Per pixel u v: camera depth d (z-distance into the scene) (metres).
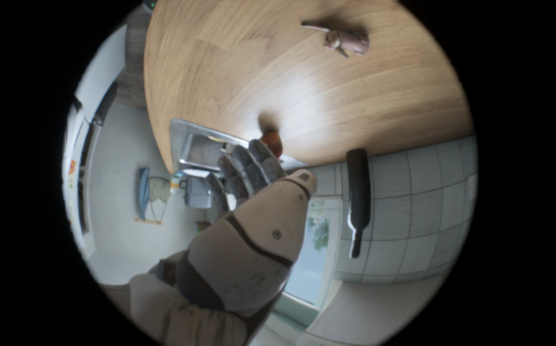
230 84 0.124
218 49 0.073
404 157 0.242
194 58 0.076
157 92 0.104
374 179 0.325
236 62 0.093
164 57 0.058
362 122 0.176
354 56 0.067
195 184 1.020
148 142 1.132
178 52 0.061
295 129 0.232
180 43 0.052
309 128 0.224
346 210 0.382
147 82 0.078
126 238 0.618
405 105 0.094
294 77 0.114
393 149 0.256
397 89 0.078
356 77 0.092
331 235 0.556
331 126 0.208
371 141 0.239
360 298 0.154
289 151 0.356
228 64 0.094
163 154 0.390
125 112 0.776
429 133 0.112
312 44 0.069
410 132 0.149
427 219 0.126
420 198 0.171
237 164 0.721
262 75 0.113
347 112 0.160
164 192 1.207
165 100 0.125
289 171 0.626
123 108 0.725
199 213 1.573
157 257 0.898
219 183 0.104
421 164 0.183
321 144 0.293
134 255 0.614
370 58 0.060
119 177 0.741
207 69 0.096
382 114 0.138
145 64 0.051
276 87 0.131
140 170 0.973
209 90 0.129
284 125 0.220
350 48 0.054
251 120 0.207
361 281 0.233
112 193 0.609
